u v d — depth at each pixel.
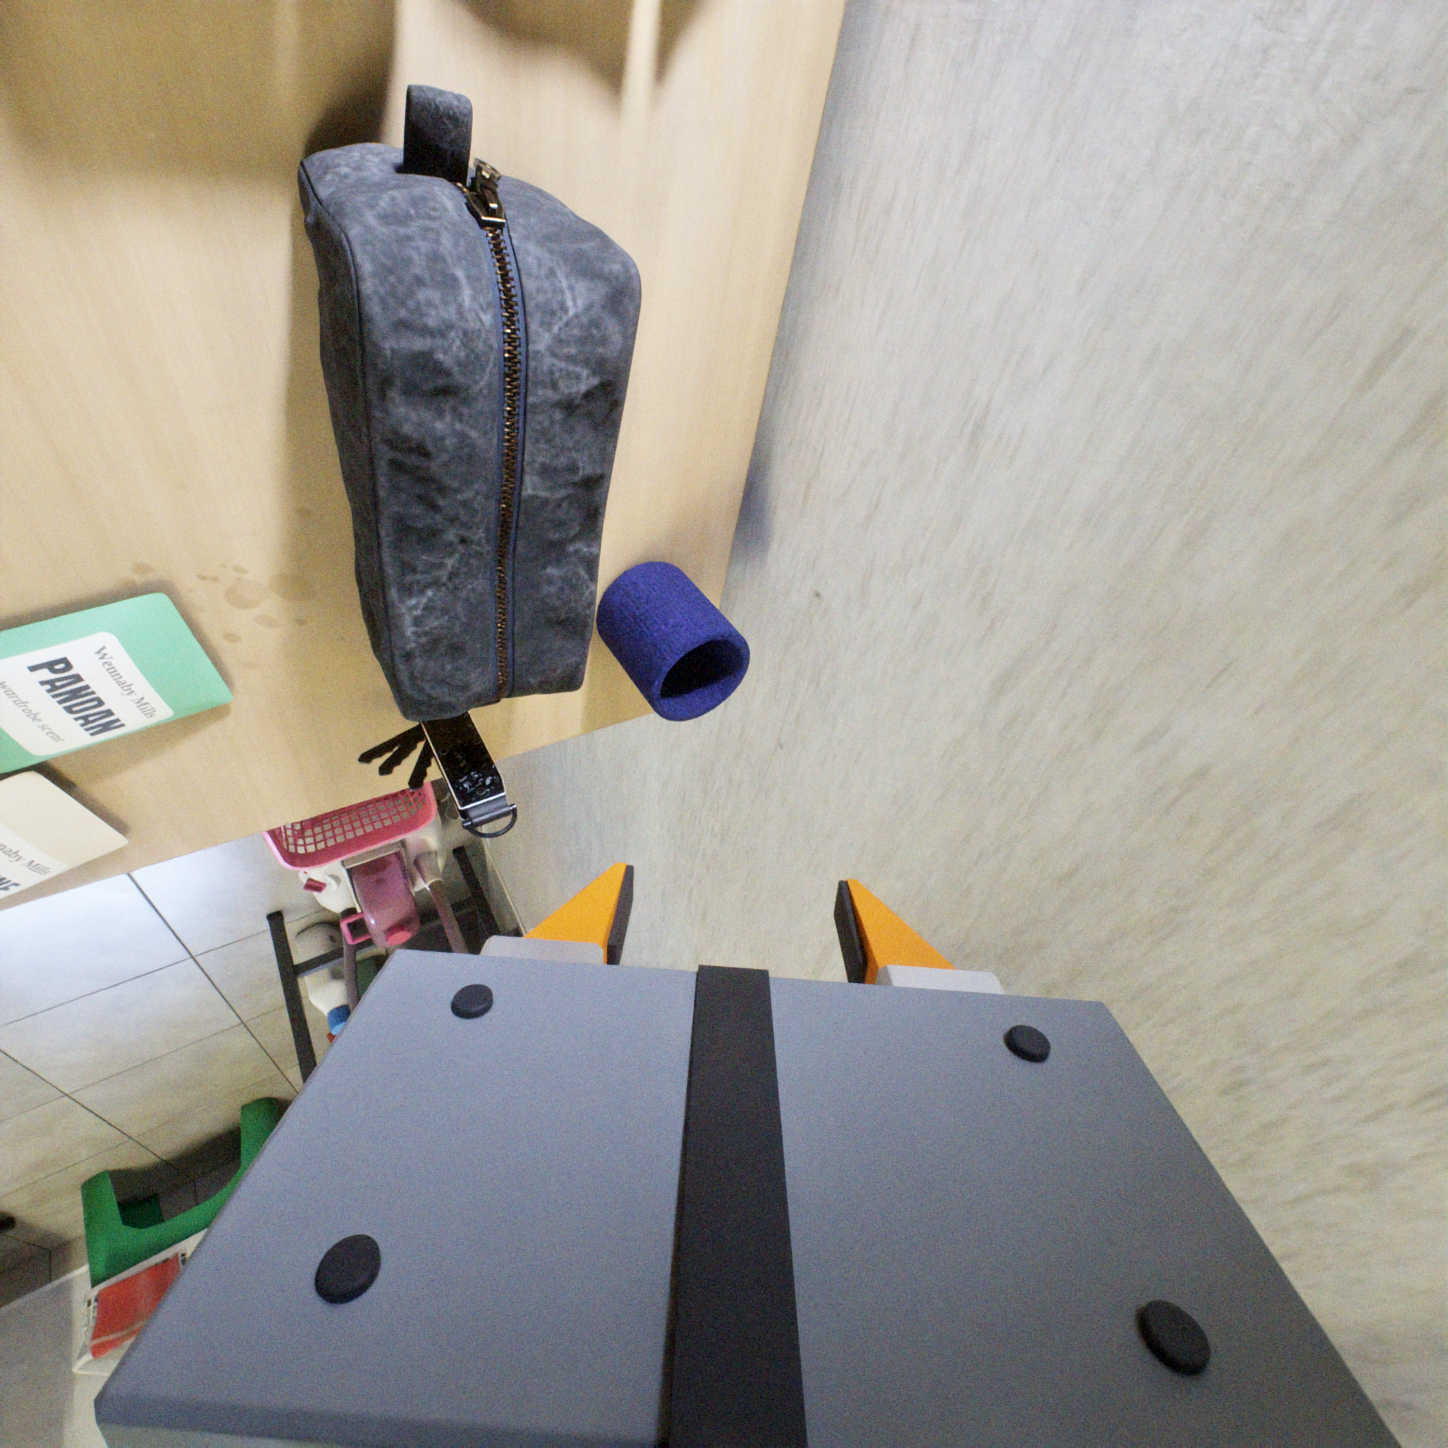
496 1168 0.086
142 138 0.220
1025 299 0.282
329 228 0.213
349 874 1.551
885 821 0.447
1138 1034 0.333
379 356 0.216
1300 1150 0.284
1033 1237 0.082
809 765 0.501
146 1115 2.052
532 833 1.353
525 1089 0.097
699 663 0.470
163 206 0.233
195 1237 2.056
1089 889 0.333
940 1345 0.071
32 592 0.287
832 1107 0.097
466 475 0.254
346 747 0.424
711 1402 0.064
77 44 0.202
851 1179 0.087
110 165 0.221
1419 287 0.192
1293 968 0.267
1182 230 0.232
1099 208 0.251
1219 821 0.275
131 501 0.284
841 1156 0.090
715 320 0.361
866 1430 0.065
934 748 0.393
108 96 0.211
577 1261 0.077
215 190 0.236
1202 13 0.213
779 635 0.488
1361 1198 0.269
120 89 0.212
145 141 0.221
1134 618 0.281
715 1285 0.073
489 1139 0.089
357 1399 0.065
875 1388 0.068
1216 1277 0.079
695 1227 0.078
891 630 0.396
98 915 1.479
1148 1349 0.072
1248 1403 0.068
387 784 0.463
